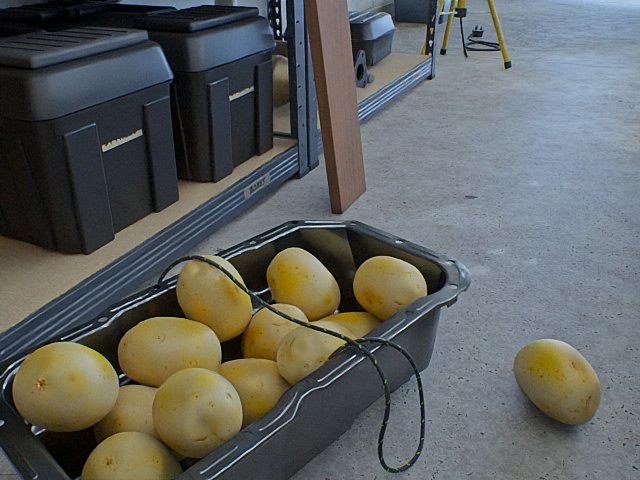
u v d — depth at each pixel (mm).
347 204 1031
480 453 559
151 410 507
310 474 541
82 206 733
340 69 961
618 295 790
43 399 422
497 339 711
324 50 906
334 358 500
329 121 947
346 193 1023
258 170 1022
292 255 654
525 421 594
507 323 739
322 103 939
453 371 662
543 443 569
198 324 549
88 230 752
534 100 1648
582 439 573
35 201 726
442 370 663
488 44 2366
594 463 547
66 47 692
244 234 961
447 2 2885
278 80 1301
